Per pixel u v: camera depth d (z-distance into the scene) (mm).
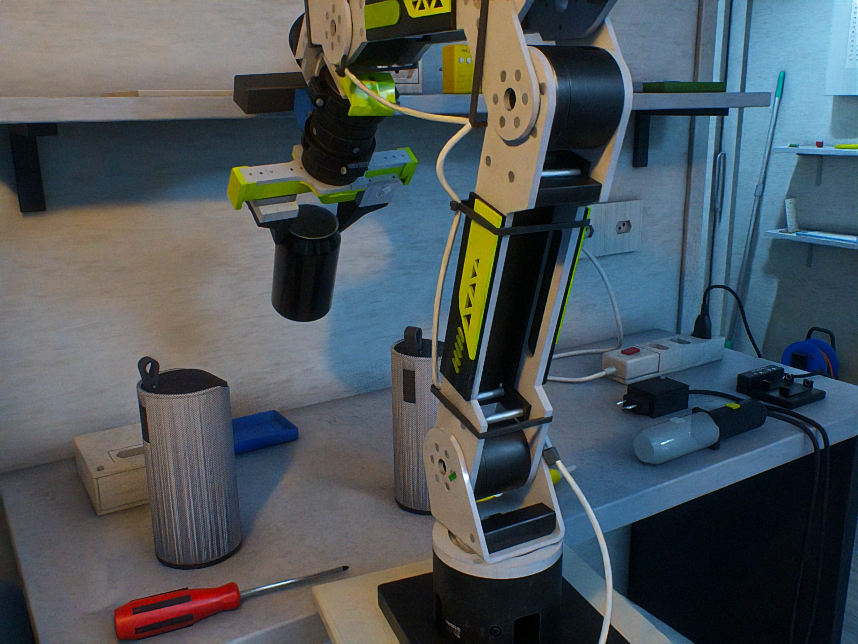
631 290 1451
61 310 943
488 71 454
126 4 912
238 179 704
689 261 1501
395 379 813
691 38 1399
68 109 723
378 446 1002
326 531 804
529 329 561
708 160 2933
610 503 854
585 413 1098
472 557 551
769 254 3965
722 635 1432
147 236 978
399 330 1202
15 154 873
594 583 663
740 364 1292
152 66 940
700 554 1447
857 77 3364
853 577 2282
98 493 836
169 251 996
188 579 726
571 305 1380
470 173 1211
